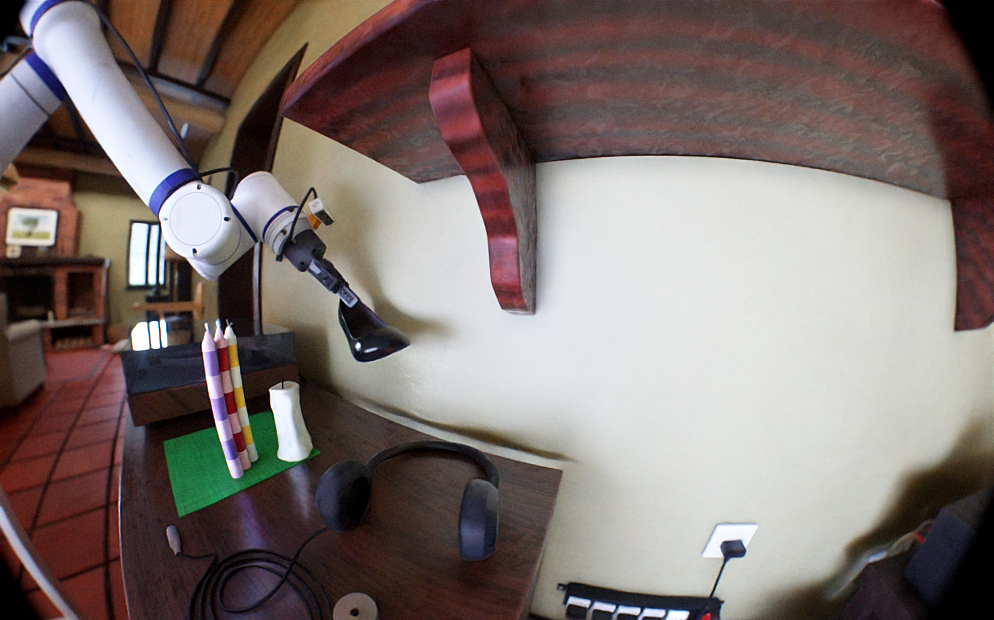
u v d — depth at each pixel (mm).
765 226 233
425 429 483
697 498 272
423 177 431
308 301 653
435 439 399
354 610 109
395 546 185
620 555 320
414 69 179
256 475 229
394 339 305
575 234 354
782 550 180
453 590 144
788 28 57
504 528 219
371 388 546
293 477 250
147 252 2492
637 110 213
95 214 1440
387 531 203
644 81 169
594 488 346
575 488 360
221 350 224
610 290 337
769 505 212
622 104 209
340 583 132
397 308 498
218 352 221
